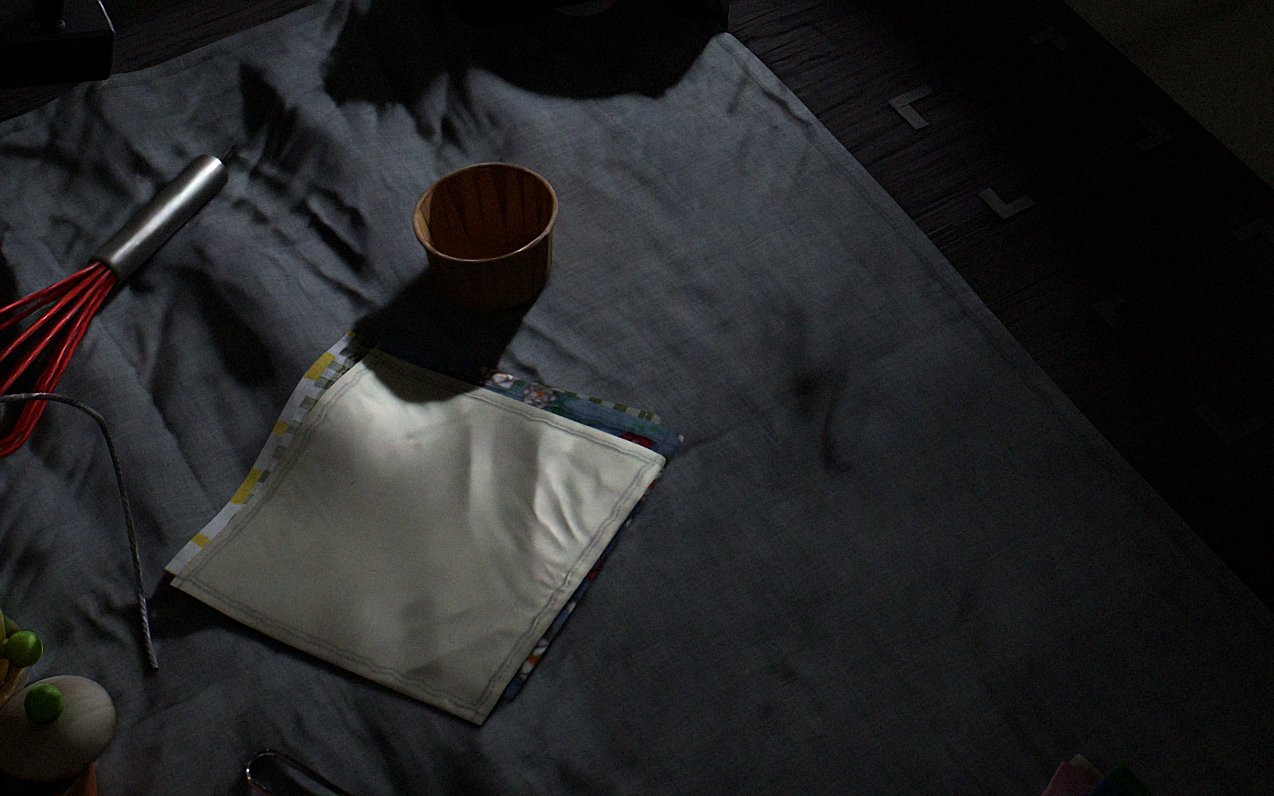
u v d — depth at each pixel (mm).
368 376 1323
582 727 1179
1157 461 1299
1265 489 1286
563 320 1367
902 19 1552
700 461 1296
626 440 1299
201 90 1500
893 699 1192
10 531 1261
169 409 1319
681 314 1370
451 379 1329
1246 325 1368
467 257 1399
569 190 1439
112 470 1282
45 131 1473
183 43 1532
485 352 1349
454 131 1471
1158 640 1217
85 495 1276
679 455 1299
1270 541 1262
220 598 1223
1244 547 1259
